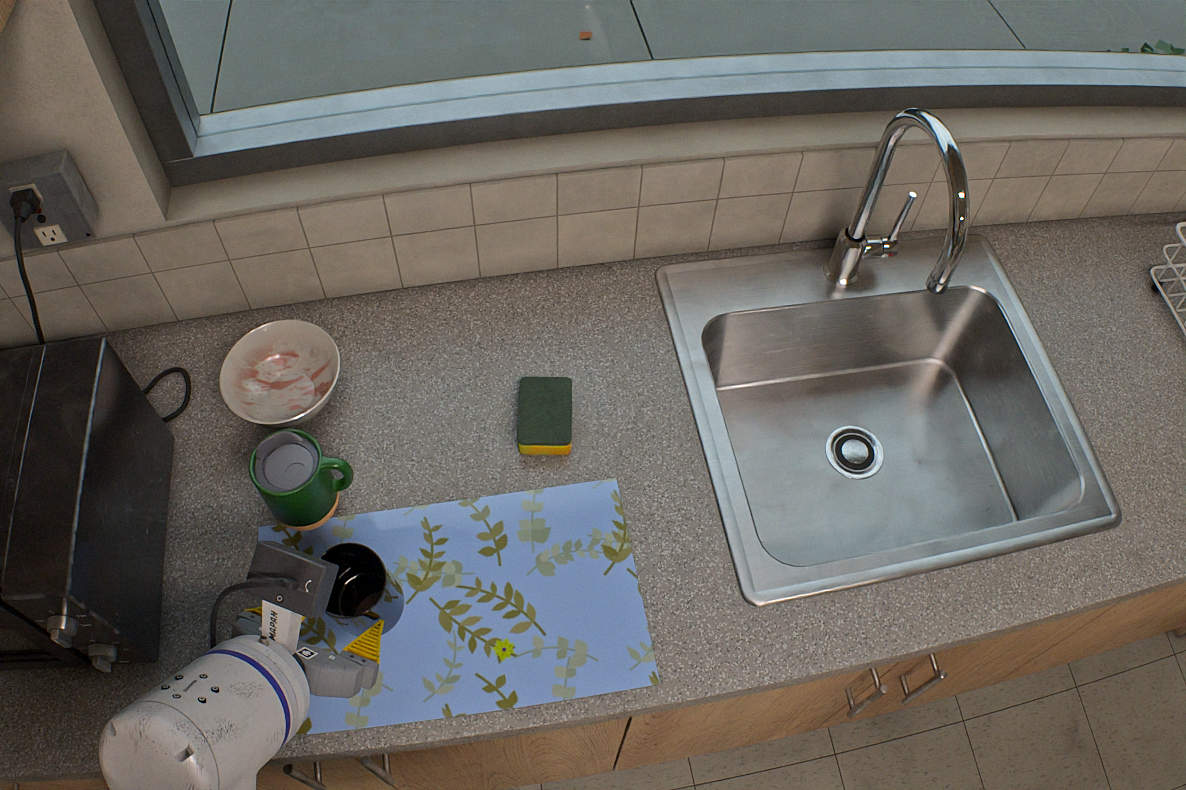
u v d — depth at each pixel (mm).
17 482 794
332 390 1083
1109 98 1226
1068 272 1302
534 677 957
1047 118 1212
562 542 1044
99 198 986
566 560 1032
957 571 1036
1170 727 1791
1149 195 1340
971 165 1215
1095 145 1214
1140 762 1750
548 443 1079
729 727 1409
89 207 958
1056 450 1158
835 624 999
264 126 1073
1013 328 1235
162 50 934
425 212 1117
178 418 1113
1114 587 1026
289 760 910
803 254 1288
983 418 1331
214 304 1181
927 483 1291
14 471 800
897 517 1260
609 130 1144
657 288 1248
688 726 1324
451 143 1115
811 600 1015
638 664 969
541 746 1255
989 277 1284
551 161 1110
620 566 1030
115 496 874
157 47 916
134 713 558
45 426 829
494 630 984
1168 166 1281
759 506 1264
